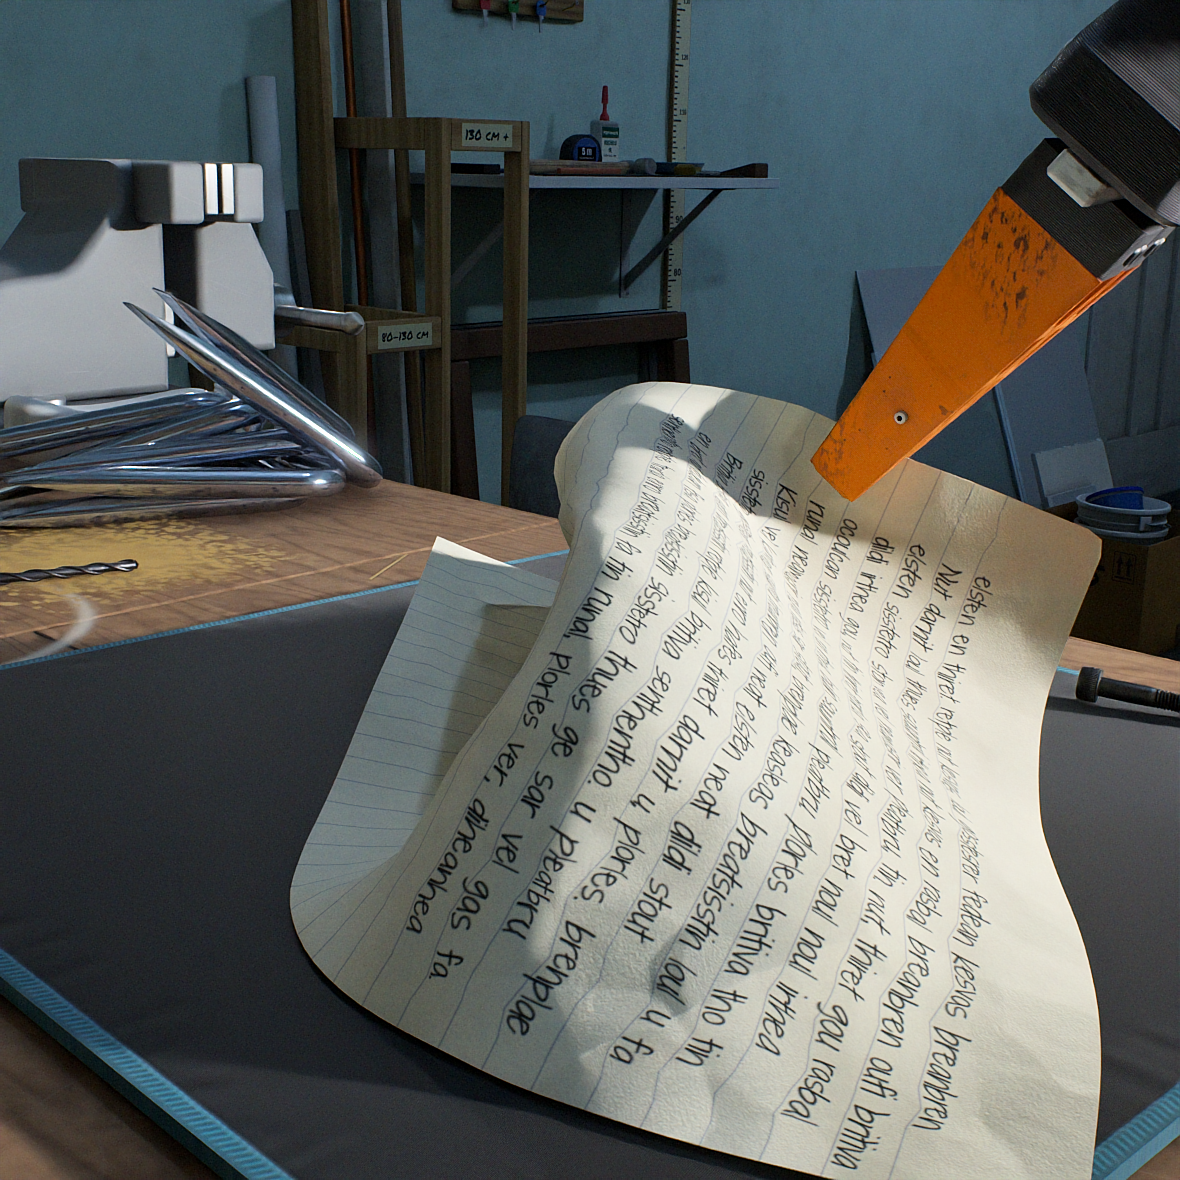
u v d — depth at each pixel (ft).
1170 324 16.014
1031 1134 0.721
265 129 7.844
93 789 1.094
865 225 11.890
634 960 0.787
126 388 2.585
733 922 0.804
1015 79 13.042
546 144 9.410
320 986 0.843
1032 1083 0.759
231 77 7.815
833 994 0.789
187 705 1.262
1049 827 1.066
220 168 2.520
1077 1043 0.796
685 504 1.039
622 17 9.674
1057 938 0.888
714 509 1.083
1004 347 1.078
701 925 0.802
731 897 0.813
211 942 0.887
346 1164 0.696
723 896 0.813
